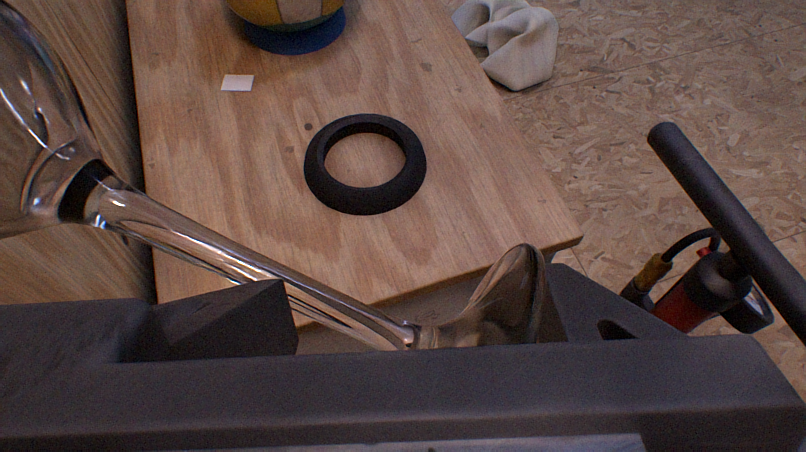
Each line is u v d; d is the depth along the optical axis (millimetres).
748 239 394
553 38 1367
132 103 728
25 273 339
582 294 87
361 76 717
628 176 1259
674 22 1573
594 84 1426
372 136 659
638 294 553
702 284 434
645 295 556
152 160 634
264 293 88
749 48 1515
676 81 1437
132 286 524
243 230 583
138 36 753
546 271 94
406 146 625
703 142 1320
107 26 714
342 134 650
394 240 579
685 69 1463
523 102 1385
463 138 660
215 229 583
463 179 625
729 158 1294
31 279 344
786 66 1476
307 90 701
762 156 1299
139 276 552
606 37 1531
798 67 1475
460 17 1451
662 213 1203
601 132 1333
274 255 567
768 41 1533
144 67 719
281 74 716
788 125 1356
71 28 565
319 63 729
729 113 1375
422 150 631
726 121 1360
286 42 728
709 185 419
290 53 735
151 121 667
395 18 784
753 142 1323
